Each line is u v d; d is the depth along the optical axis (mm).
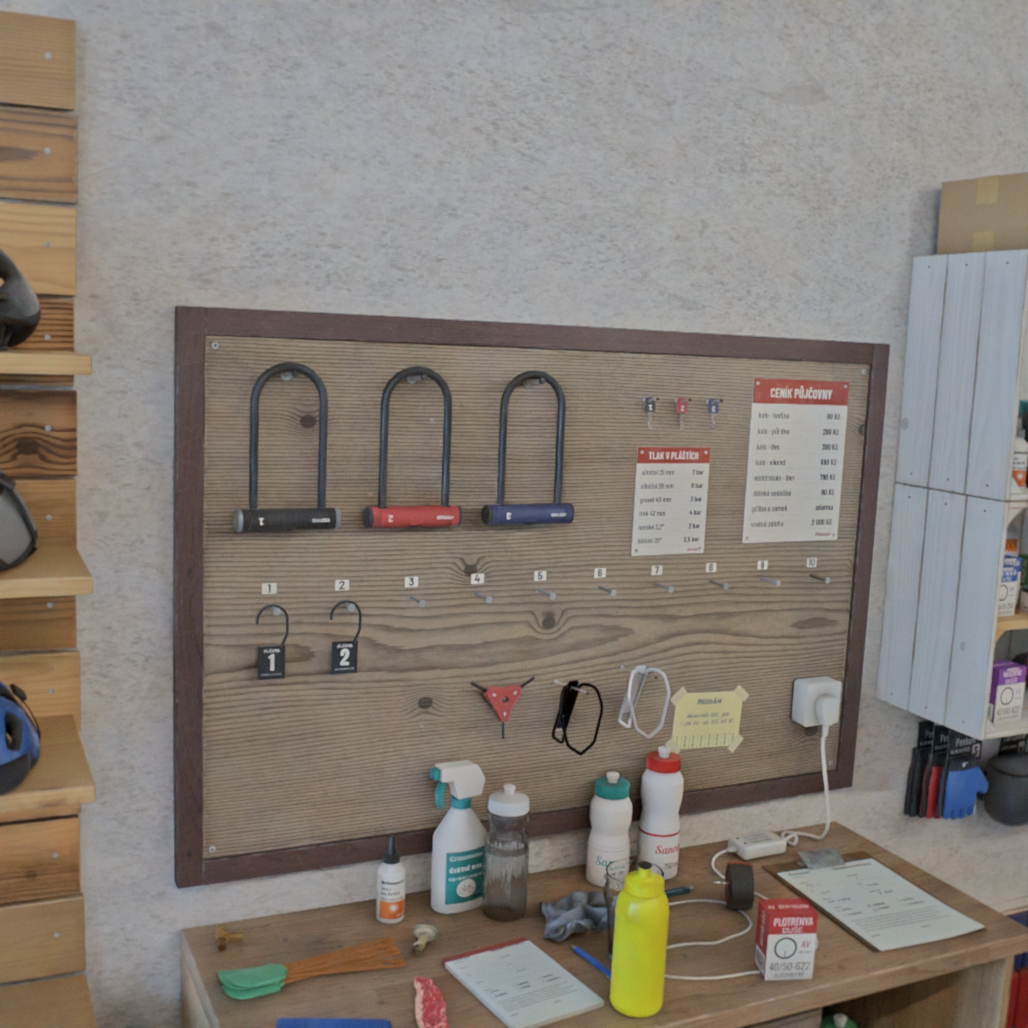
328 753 1869
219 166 1693
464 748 1971
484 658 1963
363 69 1761
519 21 1854
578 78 1911
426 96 1808
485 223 1879
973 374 2128
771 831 2314
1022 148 2343
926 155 2240
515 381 1879
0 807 1382
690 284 2056
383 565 1863
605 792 2024
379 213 1803
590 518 2011
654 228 2010
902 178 2223
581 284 1967
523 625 1985
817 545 2230
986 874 2603
